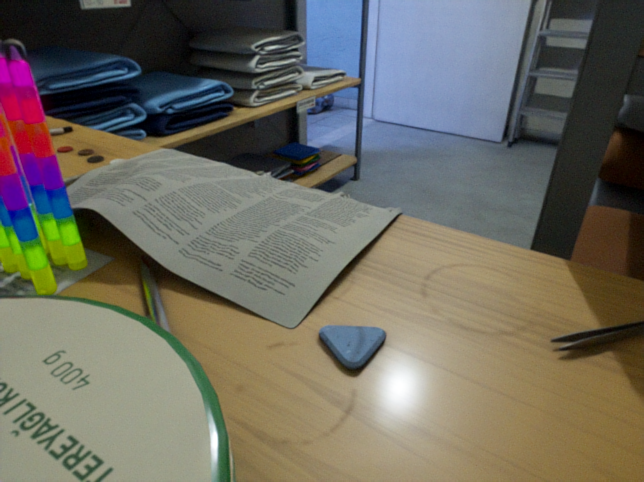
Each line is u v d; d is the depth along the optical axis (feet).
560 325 0.954
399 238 1.258
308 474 0.660
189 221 1.169
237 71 5.636
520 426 0.737
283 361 0.851
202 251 1.099
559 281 1.092
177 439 0.428
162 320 0.902
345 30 11.457
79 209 1.271
